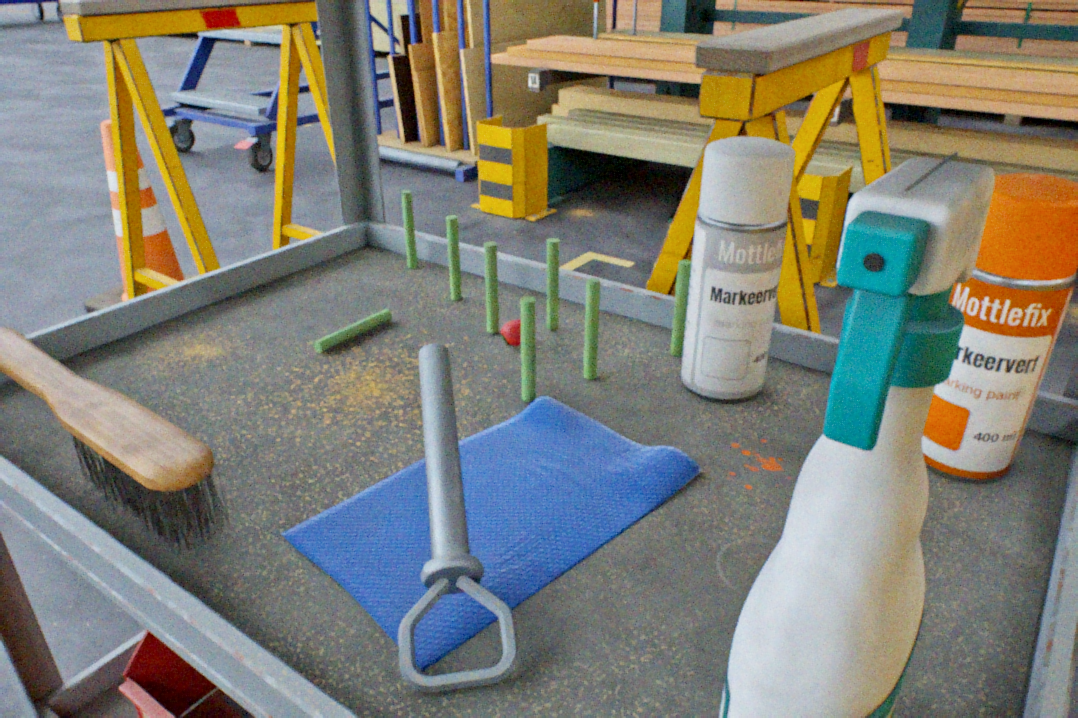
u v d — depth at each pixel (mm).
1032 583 446
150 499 468
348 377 661
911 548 256
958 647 406
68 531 449
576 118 2815
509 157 2560
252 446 570
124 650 825
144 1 1292
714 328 594
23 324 1933
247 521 496
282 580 450
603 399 628
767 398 628
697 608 430
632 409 614
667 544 476
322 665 397
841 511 250
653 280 854
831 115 1037
